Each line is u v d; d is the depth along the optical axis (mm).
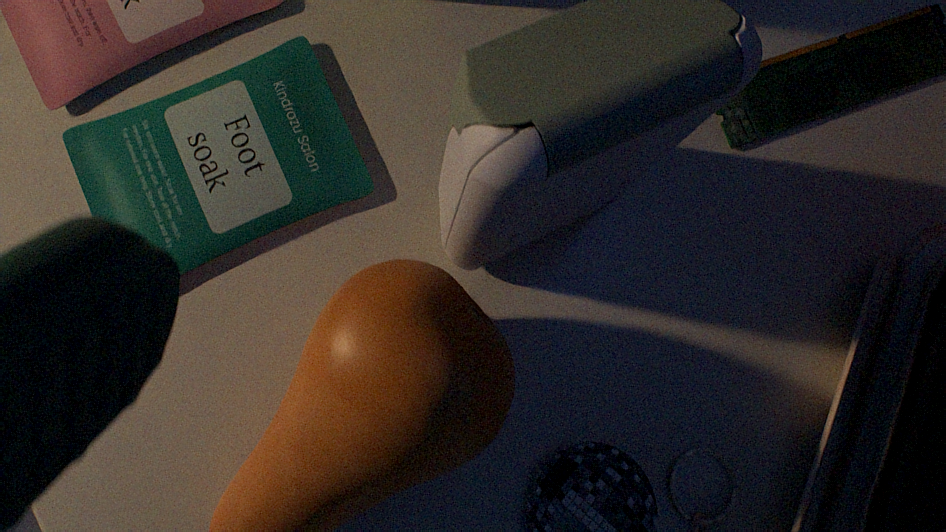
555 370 240
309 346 186
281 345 230
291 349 230
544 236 249
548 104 138
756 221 262
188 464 219
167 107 234
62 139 233
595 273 249
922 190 274
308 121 240
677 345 248
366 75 252
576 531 227
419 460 176
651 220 256
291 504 184
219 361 226
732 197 262
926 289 256
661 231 256
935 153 279
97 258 59
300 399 182
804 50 277
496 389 182
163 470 217
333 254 238
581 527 227
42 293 52
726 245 258
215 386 225
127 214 226
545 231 234
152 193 227
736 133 265
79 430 59
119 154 229
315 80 245
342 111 249
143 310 63
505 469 232
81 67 233
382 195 244
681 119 155
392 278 183
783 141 270
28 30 235
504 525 228
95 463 215
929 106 283
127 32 237
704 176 263
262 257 235
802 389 251
